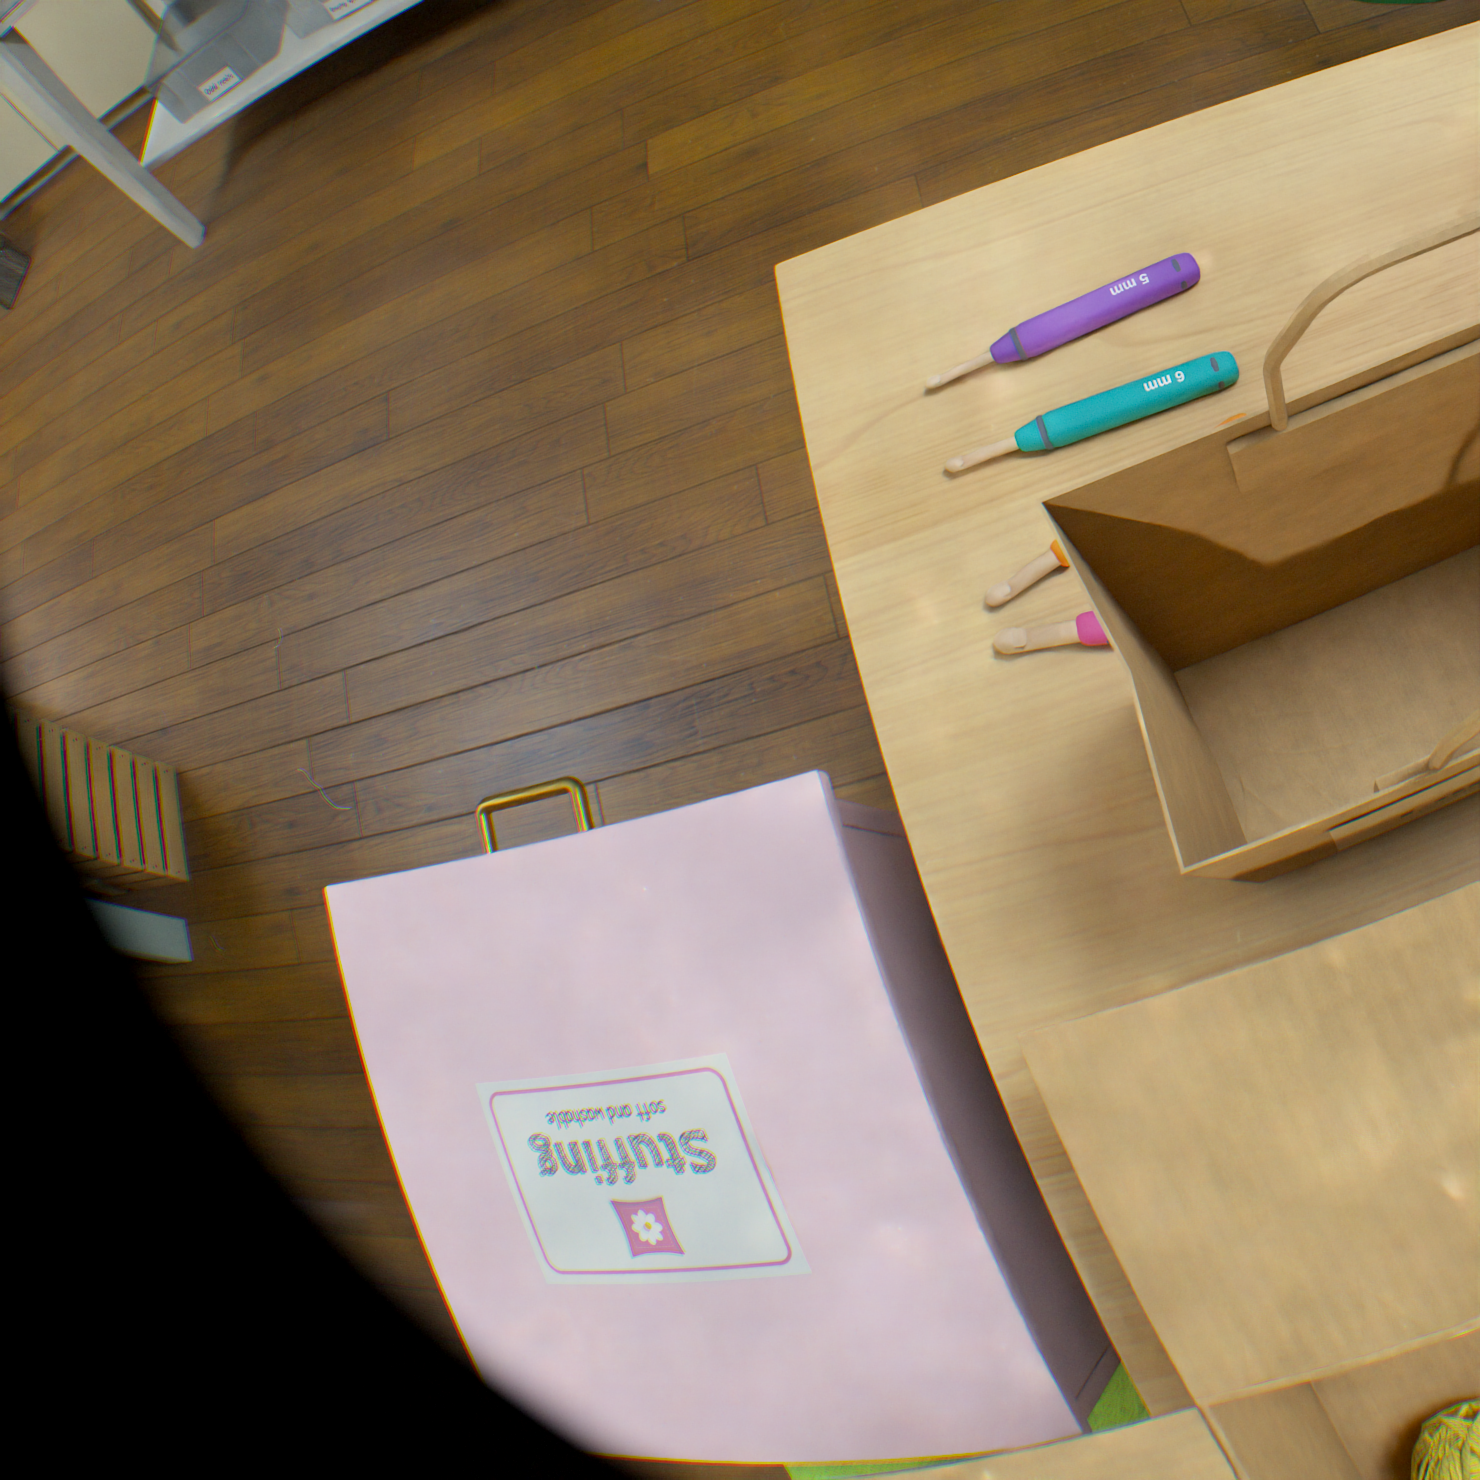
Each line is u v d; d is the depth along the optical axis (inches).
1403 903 18.30
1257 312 23.47
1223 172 24.97
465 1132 19.83
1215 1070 11.42
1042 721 19.91
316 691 48.37
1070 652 20.48
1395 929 12.10
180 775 44.85
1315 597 19.54
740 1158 20.53
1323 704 19.83
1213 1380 9.65
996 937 18.09
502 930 22.80
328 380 57.54
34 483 53.66
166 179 66.57
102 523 52.45
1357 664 20.14
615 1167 20.01
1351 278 10.27
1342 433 13.27
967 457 21.88
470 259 61.14
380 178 64.56
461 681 49.25
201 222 64.12
